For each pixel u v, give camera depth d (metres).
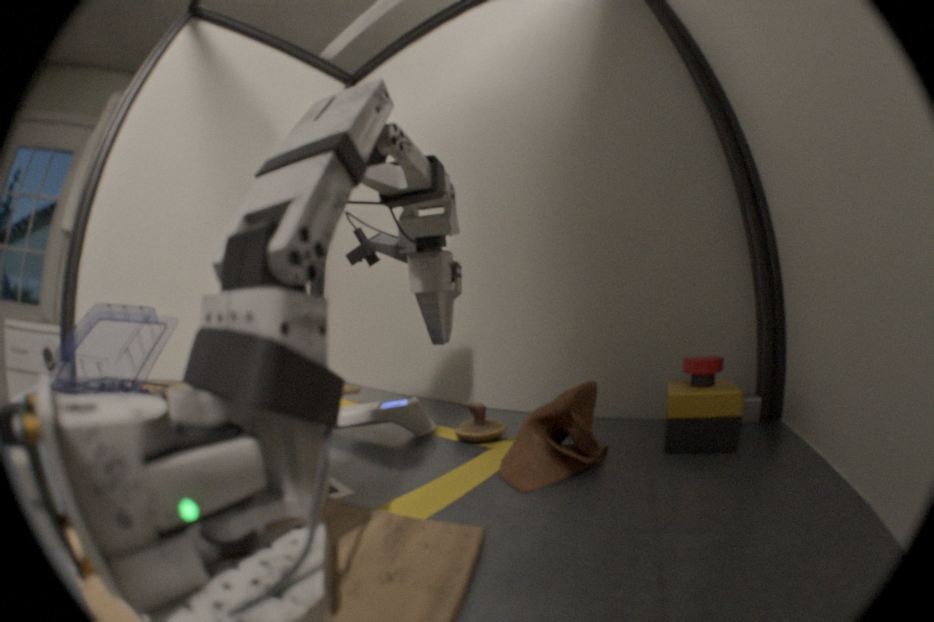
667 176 0.318
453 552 0.104
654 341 0.320
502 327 0.437
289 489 0.088
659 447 0.225
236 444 0.071
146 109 0.301
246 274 0.093
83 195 0.201
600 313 0.361
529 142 0.433
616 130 0.357
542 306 0.405
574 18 0.391
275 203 0.105
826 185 0.102
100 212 0.258
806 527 0.056
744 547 0.071
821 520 0.052
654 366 0.317
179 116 0.384
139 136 0.306
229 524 0.061
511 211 0.443
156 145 0.352
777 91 0.122
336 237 0.719
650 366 0.320
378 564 0.091
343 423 0.281
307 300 0.100
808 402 0.146
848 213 0.083
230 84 0.479
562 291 0.391
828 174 0.095
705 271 0.290
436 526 0.126
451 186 0.305
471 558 0.100
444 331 0.325
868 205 0.059
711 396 0.192
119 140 0.262
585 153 0.382
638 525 0.121
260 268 0.091
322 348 0.107
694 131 0.294
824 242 0.121
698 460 0.180
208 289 0.498
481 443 0.283
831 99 0.060
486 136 0.481
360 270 0.642
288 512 0.085
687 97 0.294
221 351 0.075
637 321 0.334
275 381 0.080
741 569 0.059
